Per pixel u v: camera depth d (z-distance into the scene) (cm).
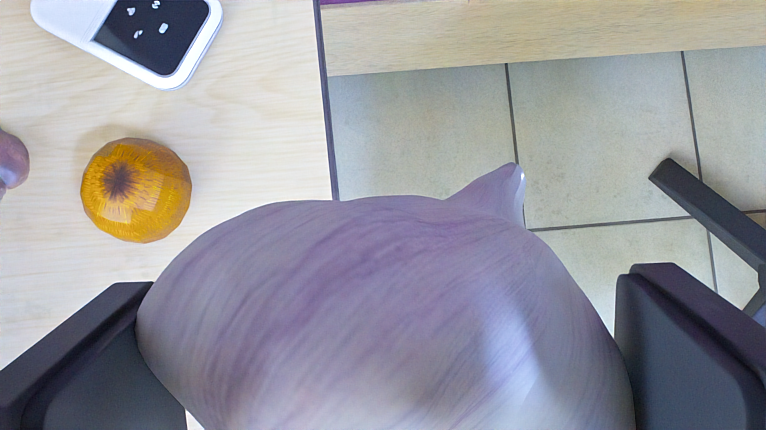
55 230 37.1
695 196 108.7
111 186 34.0
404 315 7.0
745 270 111.2
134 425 8.2
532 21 90.7
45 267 36.9
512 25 91.5
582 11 88.6
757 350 6.4
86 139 37.8
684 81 115.2
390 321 6.9
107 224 34.8
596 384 8.2
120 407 7.8
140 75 37.0
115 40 37.1
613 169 113.2
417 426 6.9
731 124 114.3
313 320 6.8
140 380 8.4
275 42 38.5
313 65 38.4
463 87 114.8
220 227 8.6
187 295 7.8
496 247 8.6
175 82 37.0
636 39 100.0
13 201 37.3
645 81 115.1
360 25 87.6
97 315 8.2
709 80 115.2
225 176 37.6
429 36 93.0
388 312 7.0
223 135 37.8
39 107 38.0
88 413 7.0
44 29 37.7
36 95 38.1
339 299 6.9
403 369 6.8
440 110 114.3
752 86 115.1
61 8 37.3
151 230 35.2
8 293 36.7
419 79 114.9
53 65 38.3
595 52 104.2
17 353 36.3
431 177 112.9
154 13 37.3
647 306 8.3
